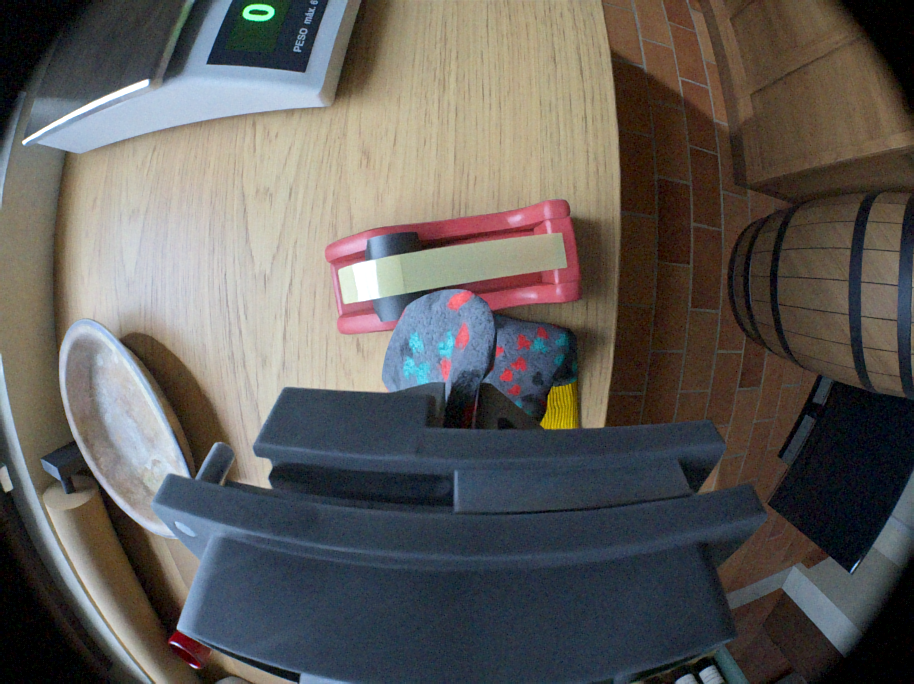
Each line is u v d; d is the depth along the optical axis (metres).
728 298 1.122
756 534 1.289
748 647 1.493
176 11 0.123
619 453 0.058
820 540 0.808
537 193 0.247
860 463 0.801
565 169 0.244
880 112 0.347
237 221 0.246
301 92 0.195
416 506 0.058
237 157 0.238
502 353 0.238
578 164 0.244
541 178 0.245
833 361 0.644
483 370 0.109
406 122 0.238
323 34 0.187
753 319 0.975
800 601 1.168
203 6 0.140
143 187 0.238
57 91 0.122
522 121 0.239
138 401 0.257
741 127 0.930
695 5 0.941
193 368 0.262
